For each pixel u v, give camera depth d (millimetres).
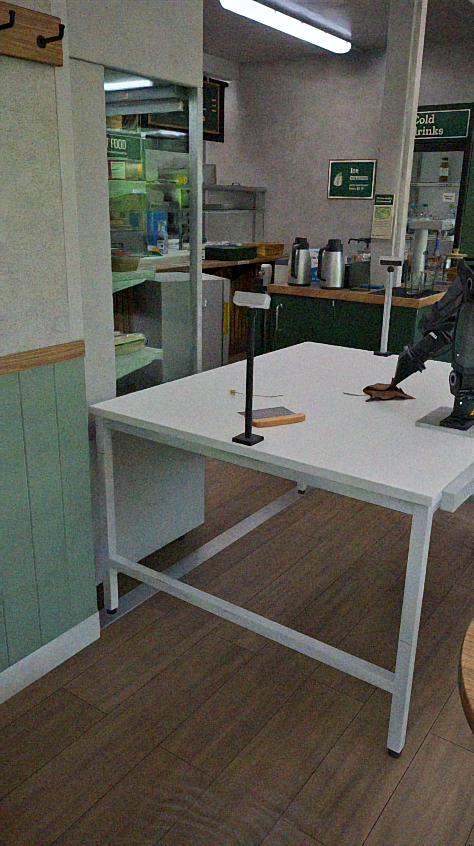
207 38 5152
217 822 1498
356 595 2377
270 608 2291
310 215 6031
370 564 2583
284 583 2442
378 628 2194
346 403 2091
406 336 3162
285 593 2380
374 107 5471
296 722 1791
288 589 2405
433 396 2187
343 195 5795
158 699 1863
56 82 1596
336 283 3320
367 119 5527
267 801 1553
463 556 2656
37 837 1455
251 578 2470
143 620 2211
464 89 5056
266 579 2466
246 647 2088
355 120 5586
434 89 5177
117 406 2014
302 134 5884
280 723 1786
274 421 1858
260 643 2108
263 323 3601
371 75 5421
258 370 2477
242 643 2106
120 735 1736
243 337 6109
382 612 2281
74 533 1940
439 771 1645
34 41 1507
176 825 1489
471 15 3860
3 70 1481
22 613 1837
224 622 2209
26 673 1891
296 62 5753
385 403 2099
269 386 2266
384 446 1727
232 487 3251
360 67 5456
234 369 2485
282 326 3538
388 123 3265
